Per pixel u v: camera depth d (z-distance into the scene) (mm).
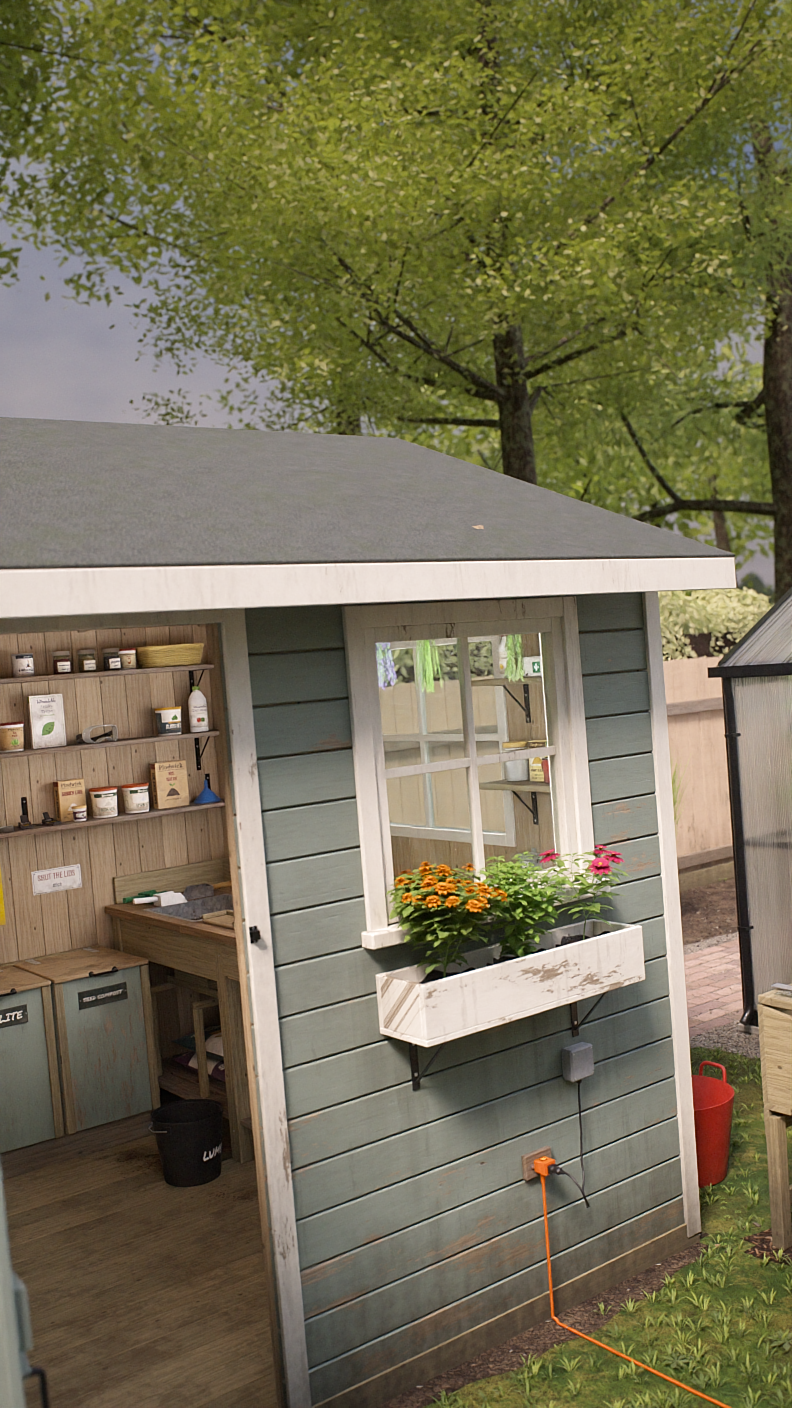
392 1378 3232
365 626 3220
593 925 3683
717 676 5931
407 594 3046
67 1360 3521
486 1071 3453
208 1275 3978
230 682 2985
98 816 5494
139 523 2965
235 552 2846
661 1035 3879
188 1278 3969
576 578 3389
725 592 11297
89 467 3500
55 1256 4190
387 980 3196
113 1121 5172
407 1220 3282
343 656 3197
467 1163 3407
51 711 5435
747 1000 5975
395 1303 3253
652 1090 3850
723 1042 5923
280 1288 3031
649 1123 3840
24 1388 3389
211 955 4953
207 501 3316
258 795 3024
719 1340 3367
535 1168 3521
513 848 4412
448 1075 3373
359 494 3747
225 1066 4919
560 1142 3615
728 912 8755
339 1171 3158
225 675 2989
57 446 3722
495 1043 3474
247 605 2780
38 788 5465
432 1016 3101
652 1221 3841
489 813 8522
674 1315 3529
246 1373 3391
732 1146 4692
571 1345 3419
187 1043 5456
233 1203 4519
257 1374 3382
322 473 3985
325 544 3061
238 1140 4888
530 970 3299
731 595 10916
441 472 4376
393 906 3161
